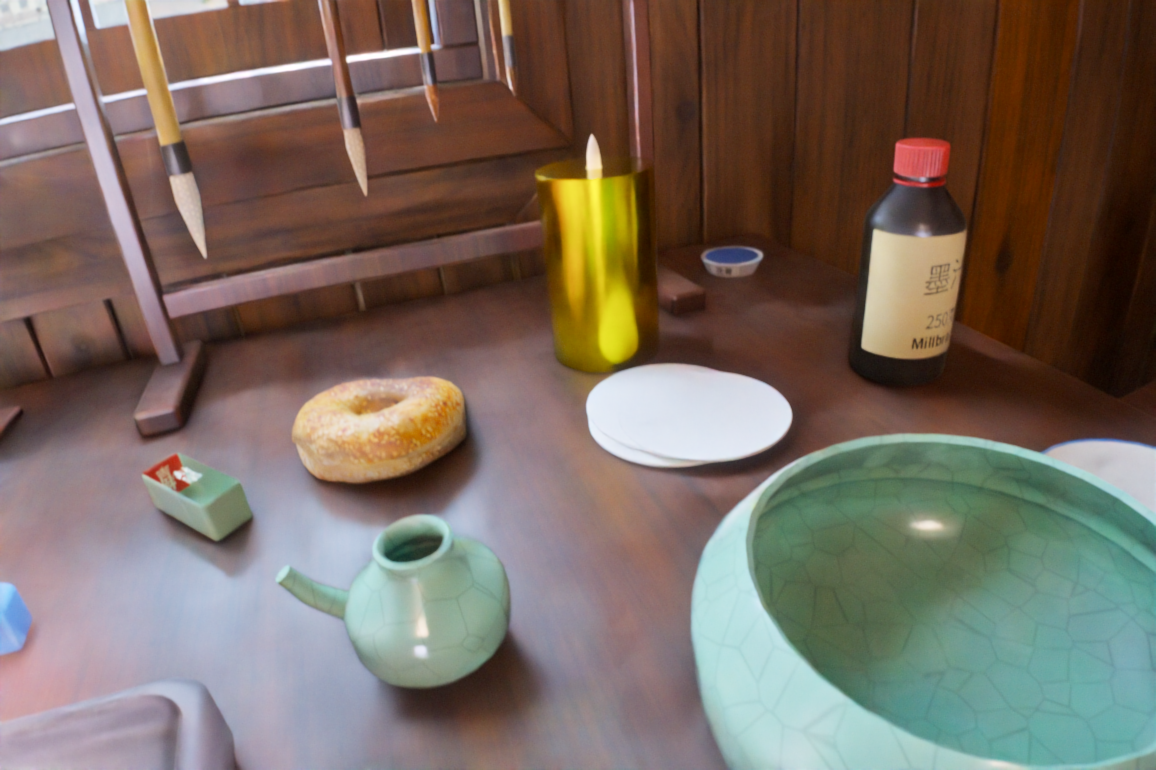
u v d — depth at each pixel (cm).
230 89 54.6
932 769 13.4
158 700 21.1
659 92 63.8
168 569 31.1
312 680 25.0
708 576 20.3
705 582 20.2
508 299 59.0
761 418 36.9
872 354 40.1
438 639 22.3
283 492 36.1
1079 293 97.1
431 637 22.2
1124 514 20.0
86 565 31.7
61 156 48.0
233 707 24.0
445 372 47.3
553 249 42.5
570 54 59.8
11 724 19.9
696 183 69.0
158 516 35.0
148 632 27.6
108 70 52.0
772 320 50.2
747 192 71.3
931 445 23.6
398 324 56.0
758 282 57.3
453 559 23.7
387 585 23.0
